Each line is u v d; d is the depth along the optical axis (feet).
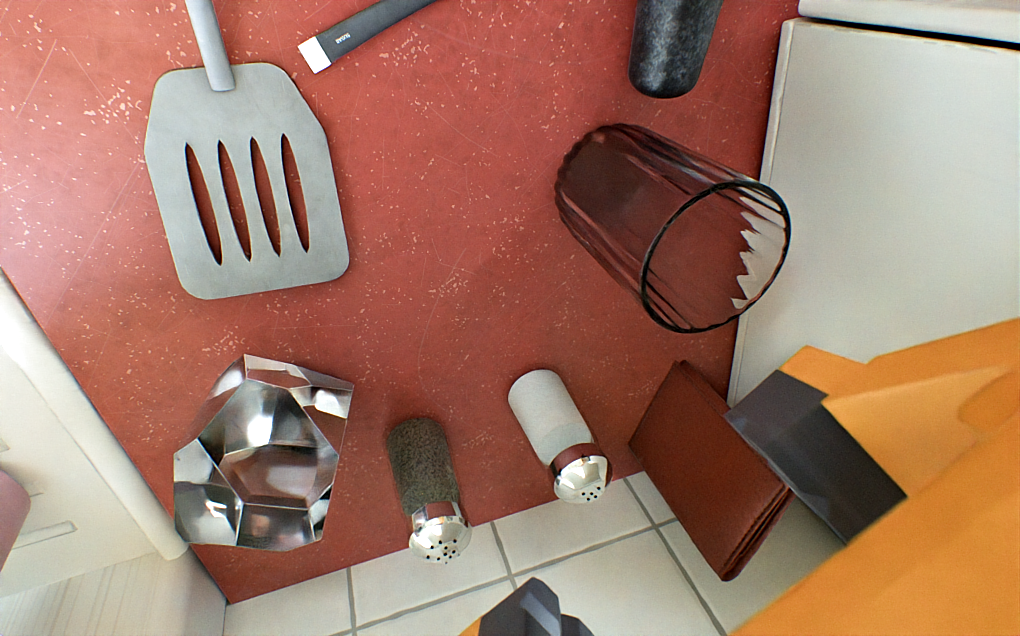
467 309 1.051
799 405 0.211
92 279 0.840
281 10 0.732
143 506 1.066
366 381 1.073
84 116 0.732
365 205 0.898
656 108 0.947
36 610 1.093
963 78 0.669
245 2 0.717
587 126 0.931
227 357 0.967
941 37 0.980
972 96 0.665
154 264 0.854
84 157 0.755
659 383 1.298
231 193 0.832
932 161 0.732
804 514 1.294
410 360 1.075
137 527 1.127
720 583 1.190
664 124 0.966
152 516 1.086
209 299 0.906
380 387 1.089
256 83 0.758
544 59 0.856
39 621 1.072
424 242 0.958
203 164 0.783
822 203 0.928
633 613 1.162
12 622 1.077
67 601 1.101
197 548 1.173
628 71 0.862
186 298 0.895
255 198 0.822
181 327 0.917
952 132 0.698
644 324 1.192
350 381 1.063
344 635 1.200
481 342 1.099
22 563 1.095
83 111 0.728
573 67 0.874
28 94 0.703
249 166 0.801
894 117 0.767
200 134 0.766
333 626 1.219
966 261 0.723
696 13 0.764
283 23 0.740
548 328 1.127
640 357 1.238
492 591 1.240
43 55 0.687
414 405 1.134
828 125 0.876
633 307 1.159
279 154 0.805
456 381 1.132
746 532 1.036
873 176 0.823
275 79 0.762
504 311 1.077
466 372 1.127
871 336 0.901
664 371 1.282
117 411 0.962
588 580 1.233
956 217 0.721
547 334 1.134
